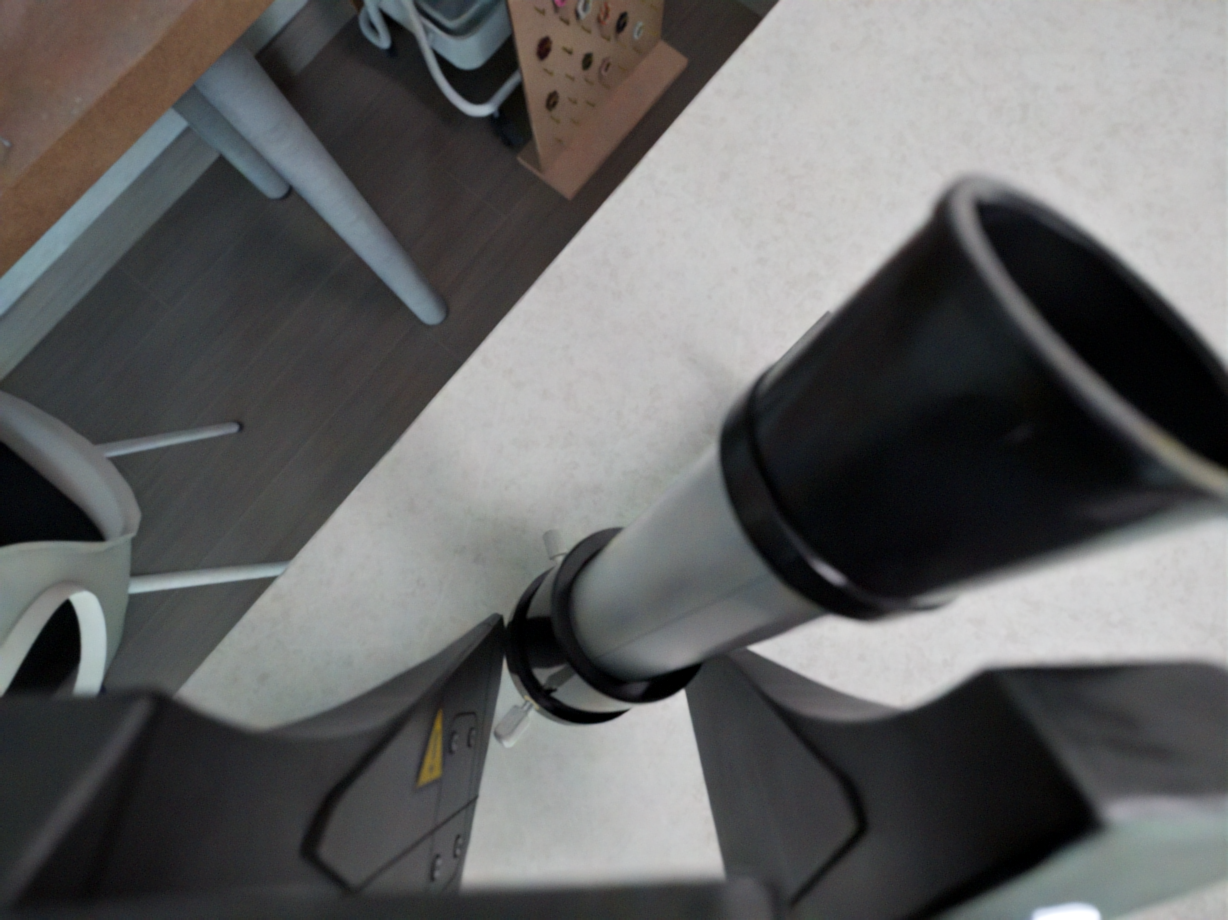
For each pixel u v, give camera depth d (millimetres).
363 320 1057
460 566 188
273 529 1010
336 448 1027
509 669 136
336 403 1037
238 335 1053
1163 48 211
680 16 1134
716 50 1125
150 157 1009
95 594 452
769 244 202
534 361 196
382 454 1026
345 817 57
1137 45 211
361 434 1031
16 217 310
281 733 64
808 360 51
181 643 986
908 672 184
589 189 1089
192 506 1014
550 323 198
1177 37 212
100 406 1036
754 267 201
